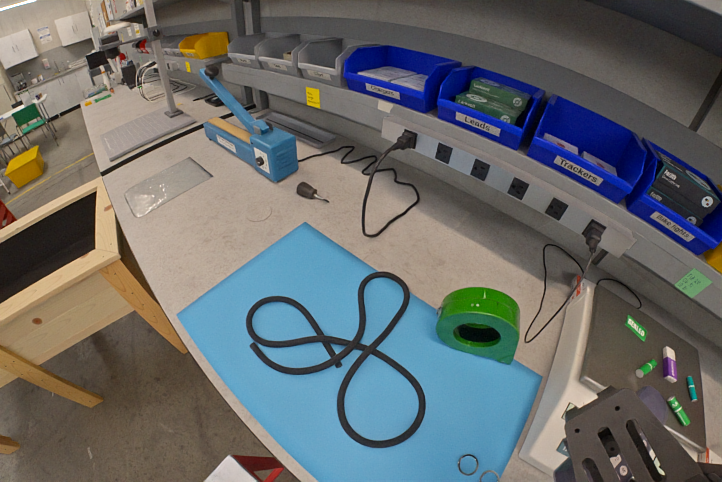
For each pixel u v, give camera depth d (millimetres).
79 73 3889
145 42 1375
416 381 381
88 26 3644
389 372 400
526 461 286
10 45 2544
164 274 495
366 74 581
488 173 453
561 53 414
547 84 464
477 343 406
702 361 361
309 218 640
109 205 866
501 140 458
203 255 540
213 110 1133
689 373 263
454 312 365
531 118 429
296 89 691
